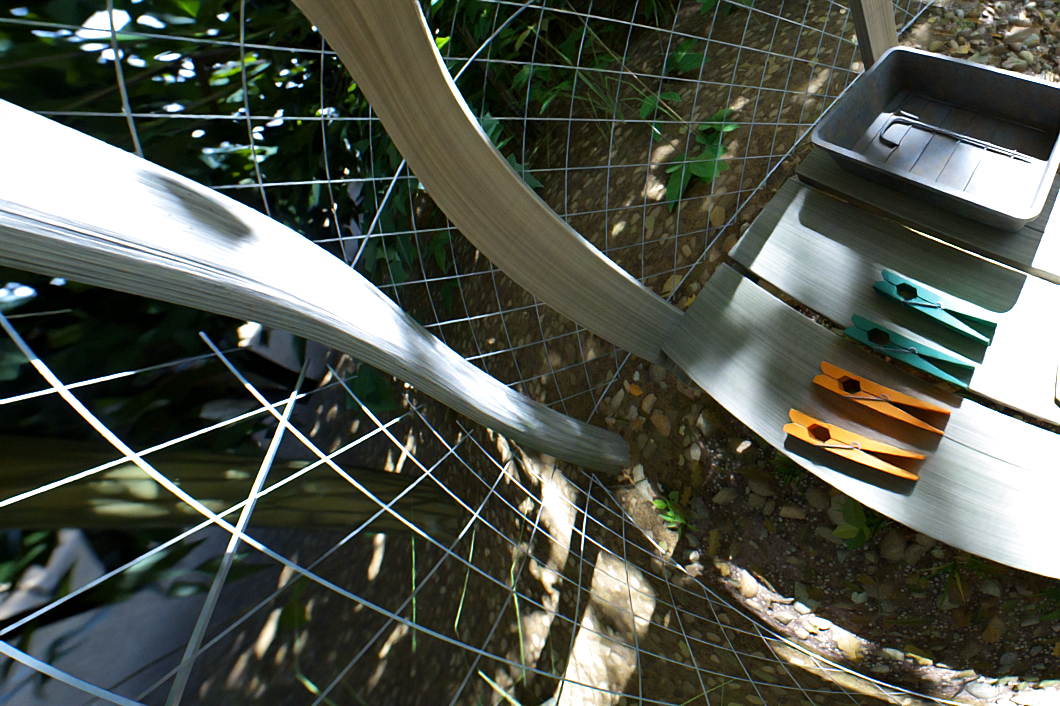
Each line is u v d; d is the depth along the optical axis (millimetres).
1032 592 273
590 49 790
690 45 961
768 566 293
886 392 257
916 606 272
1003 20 1001
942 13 1080
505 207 143
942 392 268
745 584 255
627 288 248
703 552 286
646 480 341
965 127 444
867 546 334
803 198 393
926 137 437
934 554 324
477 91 629
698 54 926
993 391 266
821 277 335
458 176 104
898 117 453
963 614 256
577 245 201
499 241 138
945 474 227
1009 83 426
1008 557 181
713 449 408
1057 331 294
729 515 340
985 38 1005
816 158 429
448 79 88
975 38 994
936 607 271
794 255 350
